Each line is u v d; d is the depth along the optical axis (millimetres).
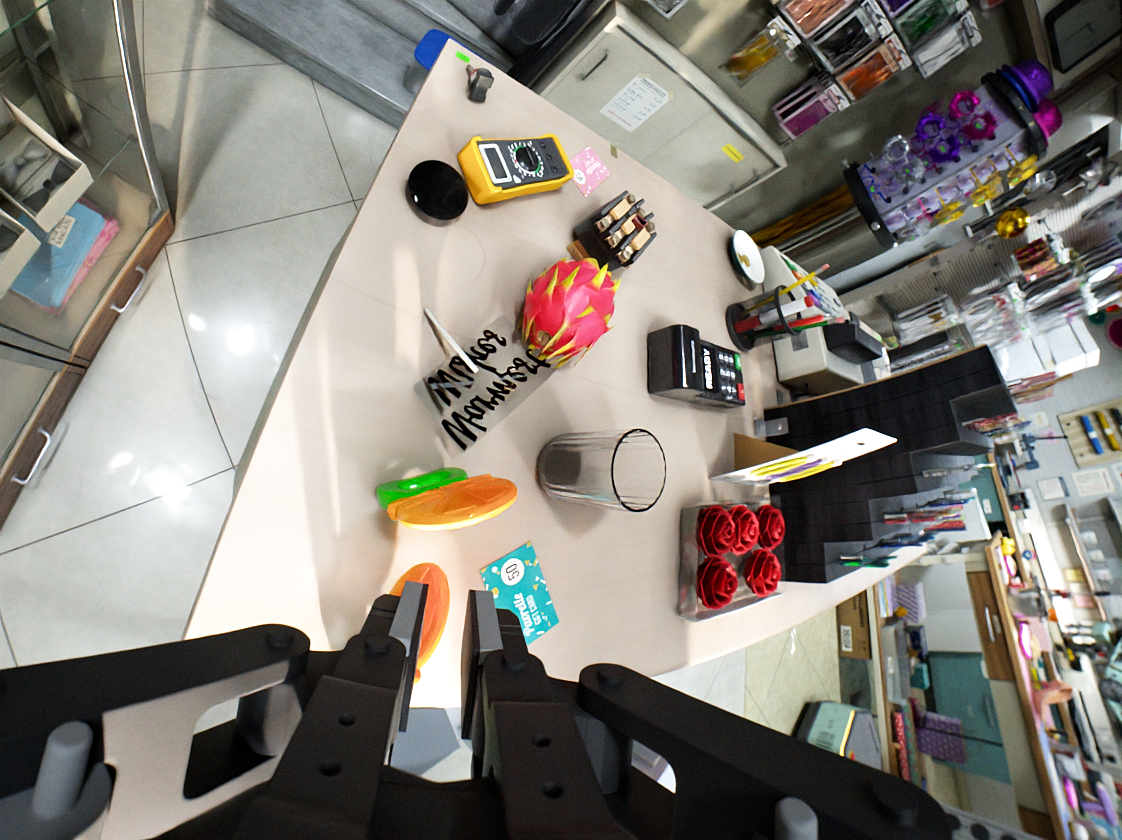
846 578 385
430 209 394
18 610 292
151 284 836
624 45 1203
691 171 1525
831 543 323
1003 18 926
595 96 1354
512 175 455
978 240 1008
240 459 693
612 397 396
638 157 1506
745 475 377
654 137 1425
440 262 384
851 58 1041
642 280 526
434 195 406
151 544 515
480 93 532
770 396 539
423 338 332
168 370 756
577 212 529
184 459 665
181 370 775
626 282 507
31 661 254
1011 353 1146
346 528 213
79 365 615
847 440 299
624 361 432
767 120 1406
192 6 1327
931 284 1262
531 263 443
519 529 269
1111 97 757
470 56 587
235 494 200
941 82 1170
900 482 292
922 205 1006
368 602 186
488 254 420
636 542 303
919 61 974
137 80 498
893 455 319
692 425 427
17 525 377
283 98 1368
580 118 1432
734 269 677
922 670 820
